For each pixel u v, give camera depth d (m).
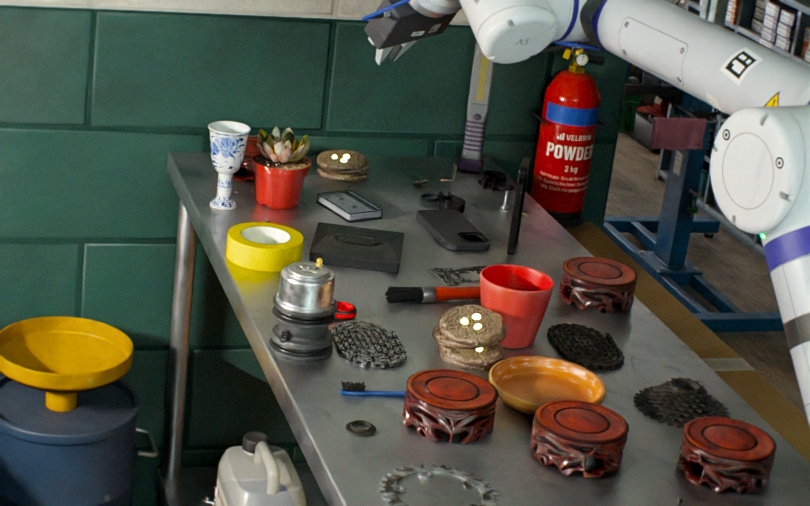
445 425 2.029
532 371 2.251
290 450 3.351
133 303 3.127
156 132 3.016
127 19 2.919
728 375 2.645
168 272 3.124
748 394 2.582
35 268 3.045
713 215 5.773
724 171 1.543
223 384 3.247
